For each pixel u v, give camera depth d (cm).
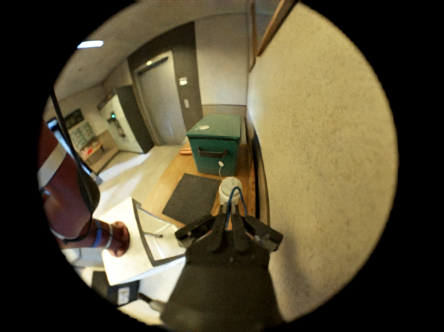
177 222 29.9
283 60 12.4
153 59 86.6
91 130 114.8
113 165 190.4
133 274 11.6
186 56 87.8
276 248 6.5
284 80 15.0
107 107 119.0
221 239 7.7
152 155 212.4
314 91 7.2
